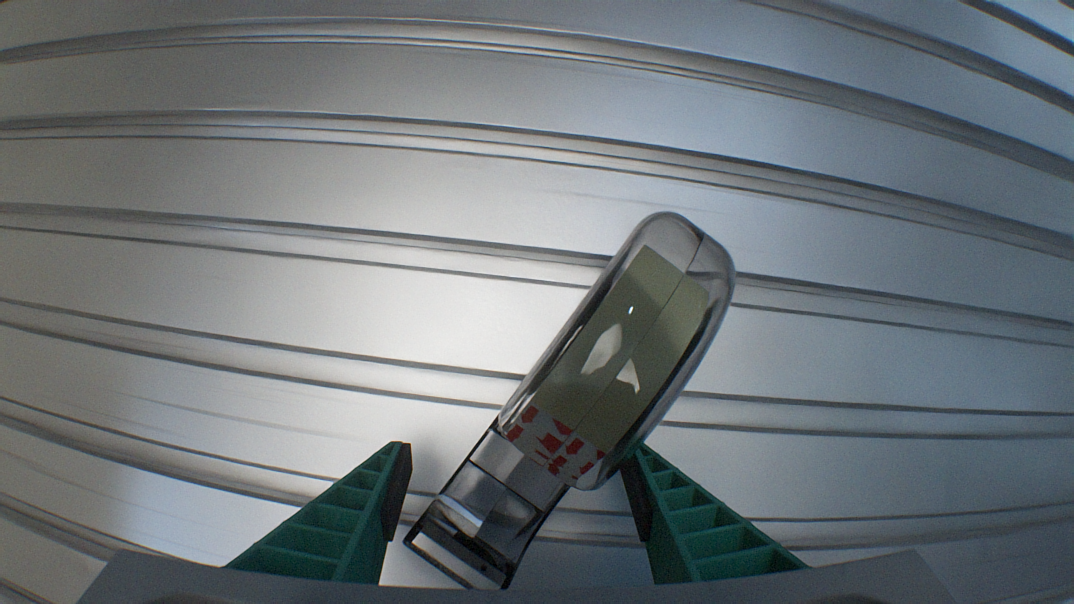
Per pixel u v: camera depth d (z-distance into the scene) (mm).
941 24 216
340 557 111
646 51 211
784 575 67
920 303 200
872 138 206
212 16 207
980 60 218
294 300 192
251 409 187
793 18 212
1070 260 202
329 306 192
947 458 189
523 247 197
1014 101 212
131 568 63
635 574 183
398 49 206
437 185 199
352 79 204
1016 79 221
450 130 206
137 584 61
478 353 192
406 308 193
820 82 210
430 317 193
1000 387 194
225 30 212
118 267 192
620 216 199
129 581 61
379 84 203
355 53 205
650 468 149
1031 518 198
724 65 212
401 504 142
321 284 193
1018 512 198
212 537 180
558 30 208
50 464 181
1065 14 224
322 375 201
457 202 198
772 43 210
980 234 215
